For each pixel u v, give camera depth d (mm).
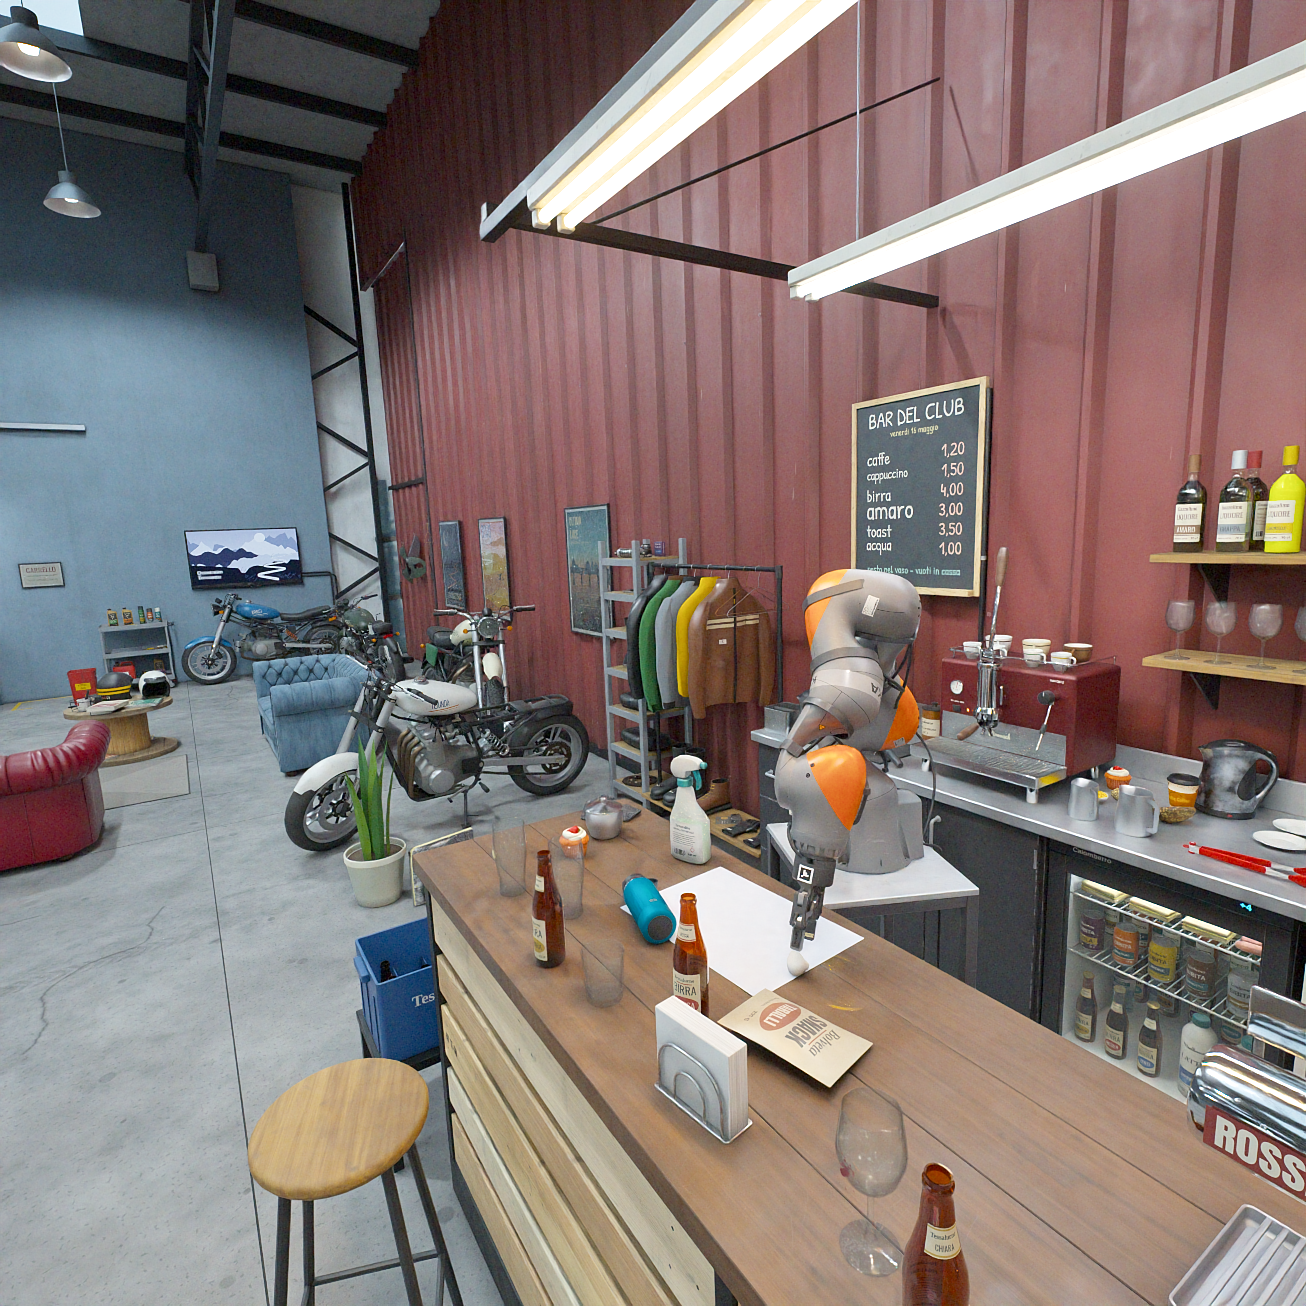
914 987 1306
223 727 7505
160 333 9557
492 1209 1774
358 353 10814
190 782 5793
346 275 10914
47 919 3719
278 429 10405
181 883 4058
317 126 8998
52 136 8782
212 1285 1845
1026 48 2638
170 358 9644
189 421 9834
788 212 3673
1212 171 2201
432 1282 1830
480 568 7953
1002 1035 1177
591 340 5423
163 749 6610
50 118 8611
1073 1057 1123
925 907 1686
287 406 10432
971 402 2915
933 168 2964
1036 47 2610
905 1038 1179
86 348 9175
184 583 10014
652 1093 1085
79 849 4424
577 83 5162
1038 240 2682
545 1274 1489
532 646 7022
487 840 2008
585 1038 1209
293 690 5673
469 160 6866
